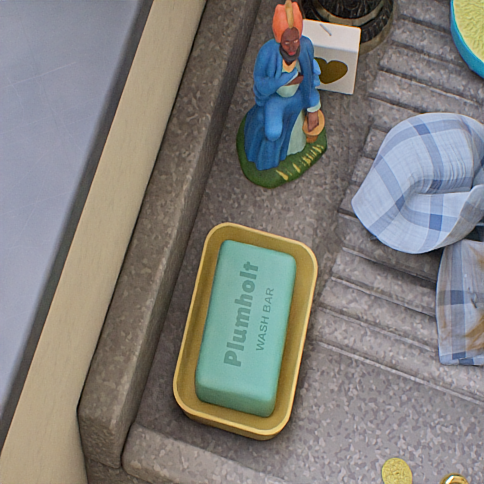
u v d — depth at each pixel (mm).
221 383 959
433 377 993
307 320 988
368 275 1025
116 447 945
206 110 1011
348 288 1022
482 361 996
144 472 954
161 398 992
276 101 1009
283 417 970
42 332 801
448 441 974
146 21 830
